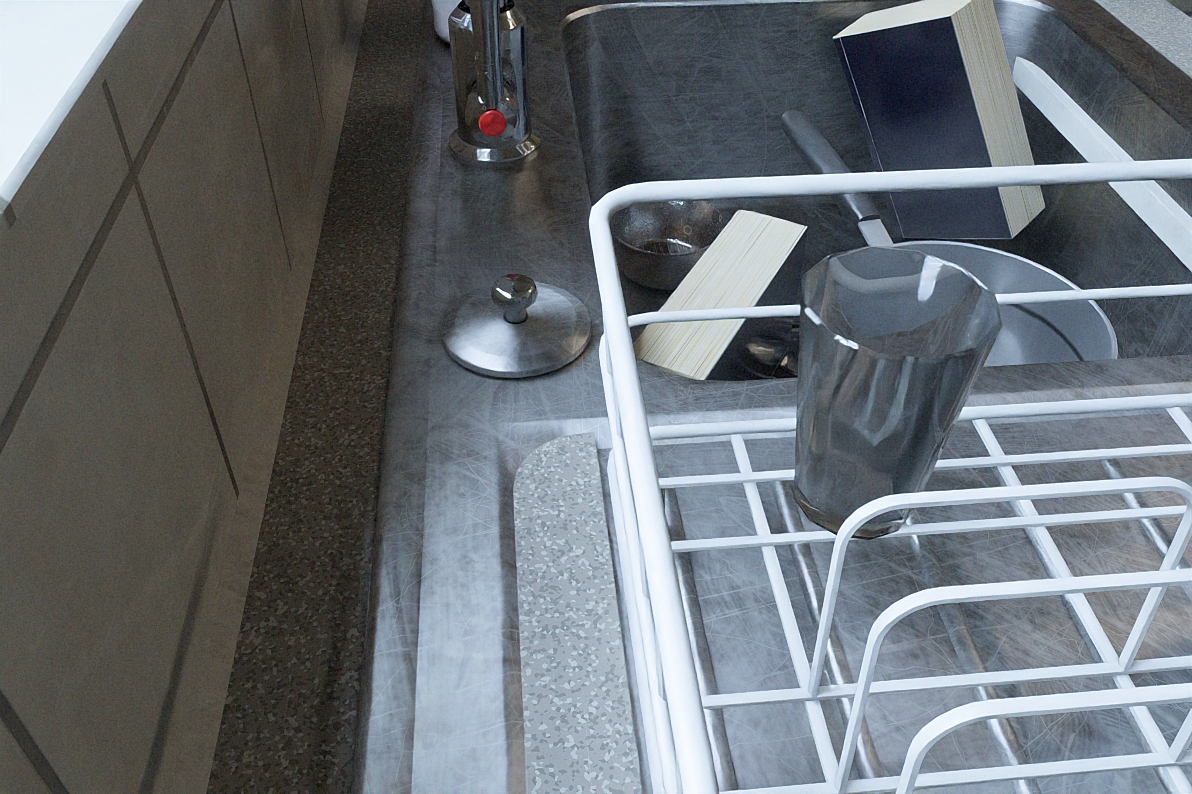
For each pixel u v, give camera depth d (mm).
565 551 371
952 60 710
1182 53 716
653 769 284
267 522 381
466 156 579
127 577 272
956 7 701
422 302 480
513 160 579
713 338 567
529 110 581
